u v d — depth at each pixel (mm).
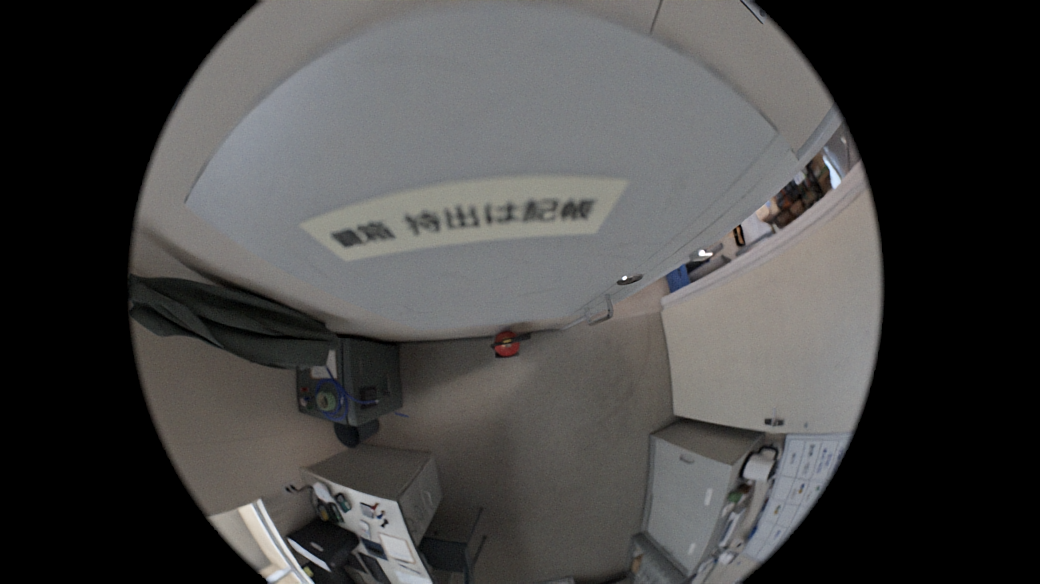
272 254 81
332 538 296
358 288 154
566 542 903
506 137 55
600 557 770
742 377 671
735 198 74
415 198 74
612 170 69
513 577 716
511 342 890
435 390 1383
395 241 100
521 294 220
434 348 1479
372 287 156
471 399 1369
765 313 559
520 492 1125
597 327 1531
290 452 531
